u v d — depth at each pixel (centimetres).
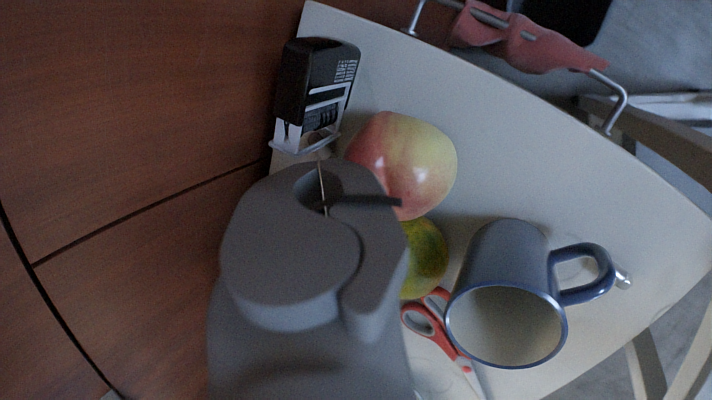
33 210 14.3
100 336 24.6
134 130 19.1
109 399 28.5
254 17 23.0
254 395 6.1
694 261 16.6
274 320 7.4
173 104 21.0
